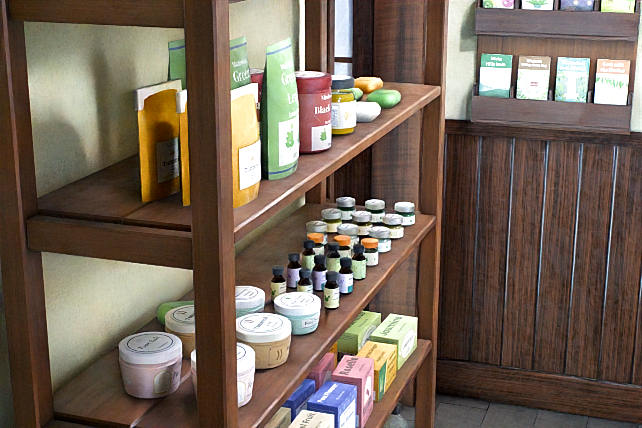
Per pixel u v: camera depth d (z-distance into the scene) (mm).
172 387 1509
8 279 1373
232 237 1284
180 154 1377
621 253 3576
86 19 1243
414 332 2383
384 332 2312
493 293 3765
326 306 1819
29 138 1340
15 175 1326
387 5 3465
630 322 3629
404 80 3514
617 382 3705
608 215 3556
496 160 3633
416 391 2502
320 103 1658
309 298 1737
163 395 1502
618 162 3499
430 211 2371
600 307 3649
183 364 1611
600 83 3420
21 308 1378
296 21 2376
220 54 1202
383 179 3631
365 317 2394
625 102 3405
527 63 3486
